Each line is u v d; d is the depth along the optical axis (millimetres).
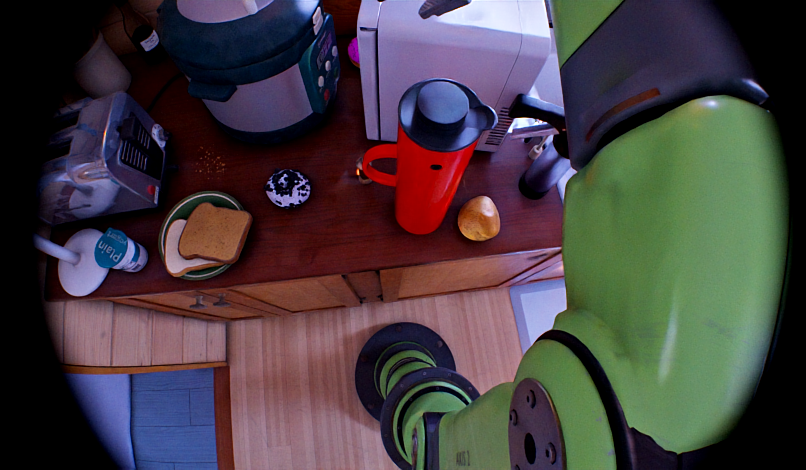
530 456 91
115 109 473
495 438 152
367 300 1370
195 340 1126
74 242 553
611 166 82
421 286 1125
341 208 631
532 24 438
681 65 67
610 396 72
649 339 68
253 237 600
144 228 589
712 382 57
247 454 1226
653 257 69
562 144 505
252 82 489
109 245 505
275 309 1127
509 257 861
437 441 300
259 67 469
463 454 208
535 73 469
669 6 70
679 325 62
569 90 109
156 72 715
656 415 64
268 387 1321
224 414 1264
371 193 646
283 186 616
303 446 1256
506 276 1180
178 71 719
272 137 625
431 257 611
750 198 55
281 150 664
